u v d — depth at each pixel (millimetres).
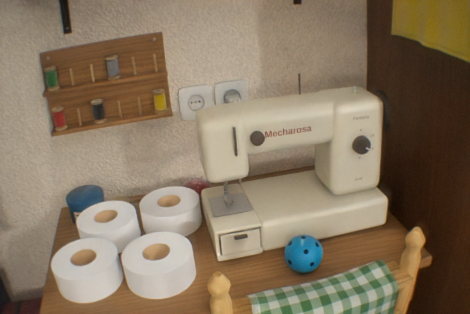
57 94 937
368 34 1067
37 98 978
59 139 1032
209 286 638
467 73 723
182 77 1042
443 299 902
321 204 873
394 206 1089
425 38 733
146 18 965
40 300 1070
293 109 808
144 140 1085
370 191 902
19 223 1095
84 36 948
